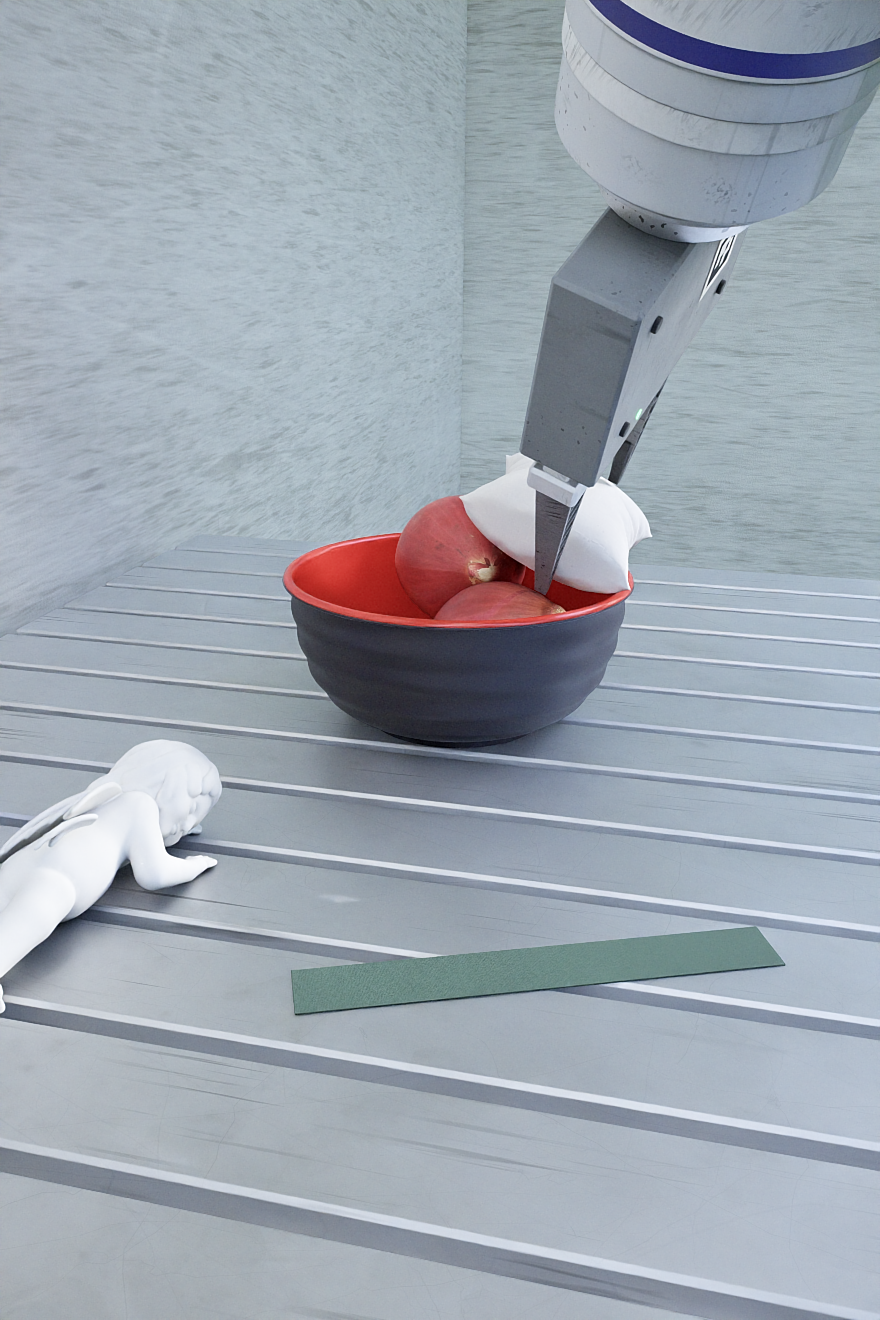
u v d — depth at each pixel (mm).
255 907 427
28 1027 360
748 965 394
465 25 1911
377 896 435
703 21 290
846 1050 353
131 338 939
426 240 1794
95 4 845
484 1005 373
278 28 1170
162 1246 281
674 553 2127
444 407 2007
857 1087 338
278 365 1250
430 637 508
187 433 1052
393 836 481
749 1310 272
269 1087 335
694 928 417
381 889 440
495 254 2030
